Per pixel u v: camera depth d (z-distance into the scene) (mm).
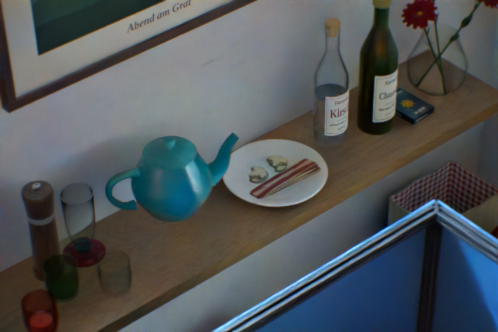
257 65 2501
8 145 2187
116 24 2193
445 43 2876
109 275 2310
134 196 2301
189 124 2457
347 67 2688
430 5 2541
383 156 2558
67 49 2149
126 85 2299
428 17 2529
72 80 2182
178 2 2262
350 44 2657
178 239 2381
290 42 2532
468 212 2894
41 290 2283
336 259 1989
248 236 2385
